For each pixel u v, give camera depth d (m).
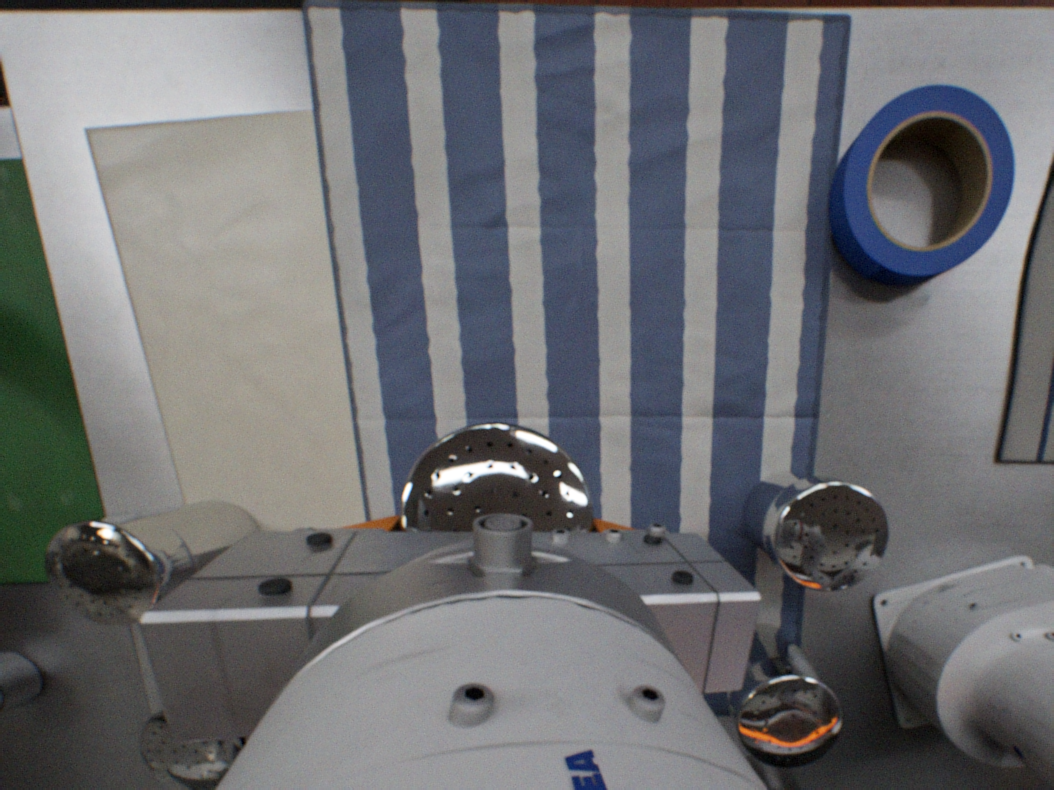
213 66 0.325
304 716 0.053
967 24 0.320
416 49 0.322
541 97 0.328
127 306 0.356
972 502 0.385
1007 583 0.360
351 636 0.070
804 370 0.363
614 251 0.347
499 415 0.371
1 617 0.507
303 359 0.363
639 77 0.325
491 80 0.326
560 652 0.060
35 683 0.514
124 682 0.522
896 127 0.309
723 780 0.051
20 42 0.323
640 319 0.357
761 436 0.373
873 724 0.425
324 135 0.332
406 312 0.355
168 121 0.332
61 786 0.549
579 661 0.060
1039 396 0.363
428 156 0.335
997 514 0.387
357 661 0.061
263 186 0.340
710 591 0.130
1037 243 0.342
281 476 0.381
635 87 0.326
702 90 0.327
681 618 0.127
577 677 0.056
